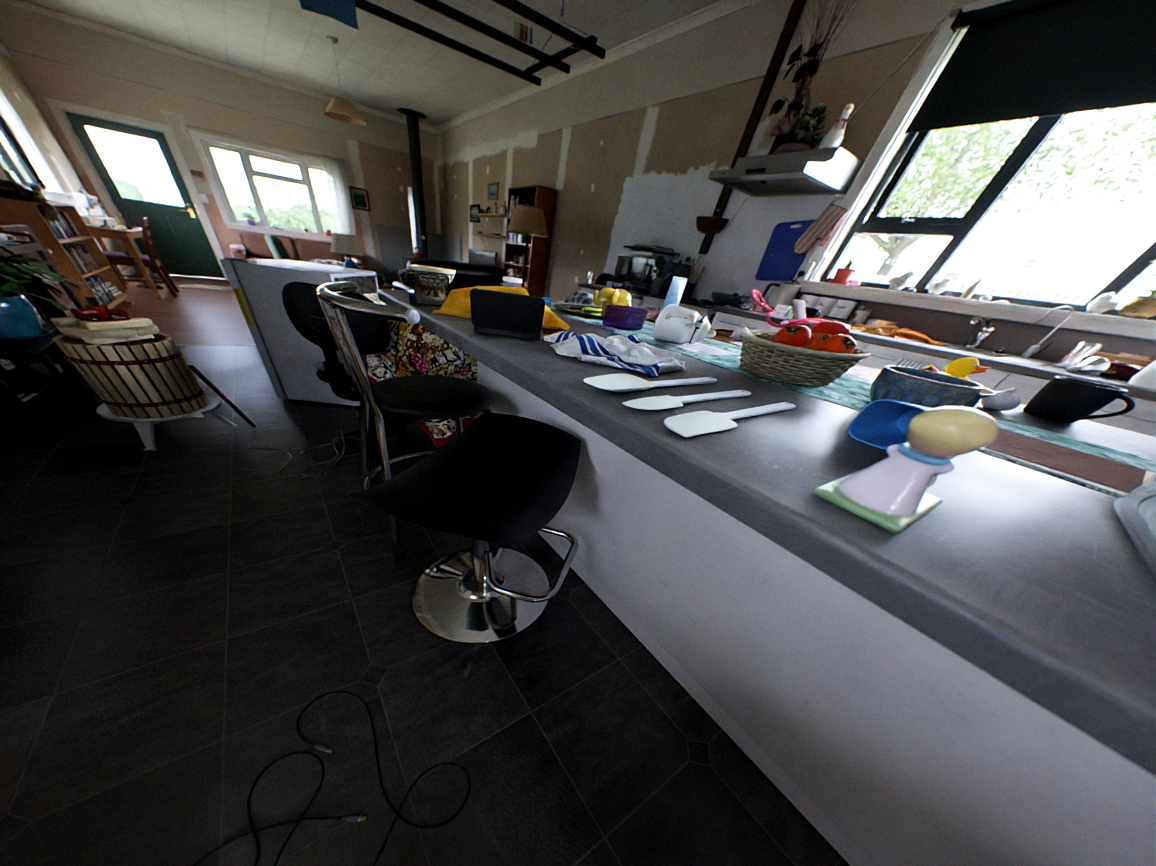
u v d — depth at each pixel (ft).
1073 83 4.709
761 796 2.437
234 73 14.446
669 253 9.409
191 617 3.000
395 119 17.472
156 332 4.507
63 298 7.762
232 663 2.734
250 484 4.579
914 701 1.646
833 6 6.273
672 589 2.760
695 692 2.896
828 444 1.317
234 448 5.233
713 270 9.243
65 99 13.054
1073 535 0.954
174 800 2.067
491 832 2.119
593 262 12.458
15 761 2.122
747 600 2.229
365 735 2.450
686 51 8.298
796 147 6.546
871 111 6.271
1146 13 4.244
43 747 2.191
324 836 2.020
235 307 13.054
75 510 3.840
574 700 2.818
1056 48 4.739
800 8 6.564
